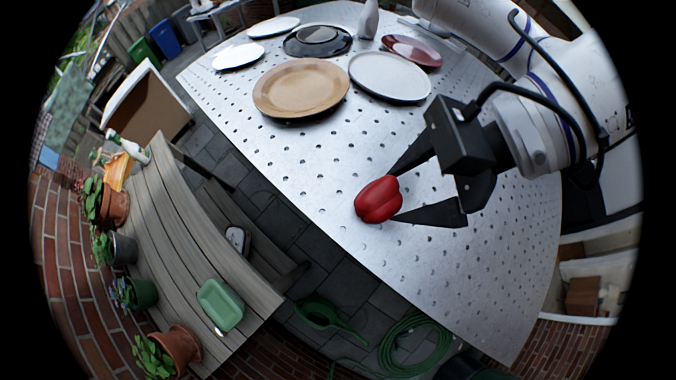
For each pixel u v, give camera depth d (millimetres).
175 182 391
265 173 351
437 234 326
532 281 282
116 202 294
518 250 313
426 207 216
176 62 1825
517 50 73
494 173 135
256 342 609
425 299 289
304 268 793
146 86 616
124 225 337
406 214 252
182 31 1594
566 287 800
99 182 211
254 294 327
